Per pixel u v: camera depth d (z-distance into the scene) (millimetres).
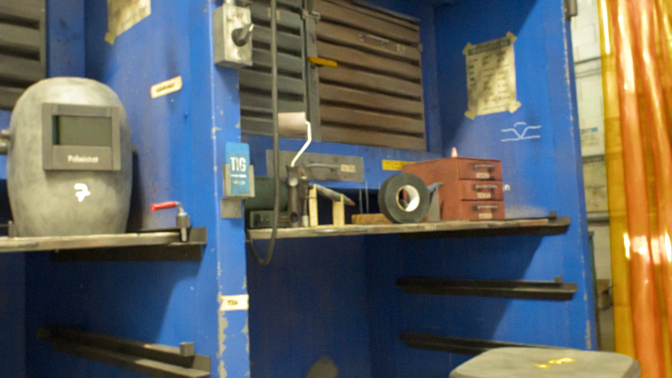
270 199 1487
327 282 2632
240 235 1106
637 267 5664
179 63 1184
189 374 1069
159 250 1211
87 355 1448
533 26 2237
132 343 1244
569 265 2119
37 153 1064
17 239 946
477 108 2400
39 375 1694
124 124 1155
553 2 2179
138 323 1283
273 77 1056
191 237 1127
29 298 1763
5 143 1156
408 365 2621
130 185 1187
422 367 2567
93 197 1092
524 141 2254
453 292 2456
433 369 2527
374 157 2210
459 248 2448
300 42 2029
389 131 2372
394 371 2676
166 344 1198
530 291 2218
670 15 6113
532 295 2212
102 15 1442
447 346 2434
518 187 2268
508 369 1218
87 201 1086
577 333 2094
